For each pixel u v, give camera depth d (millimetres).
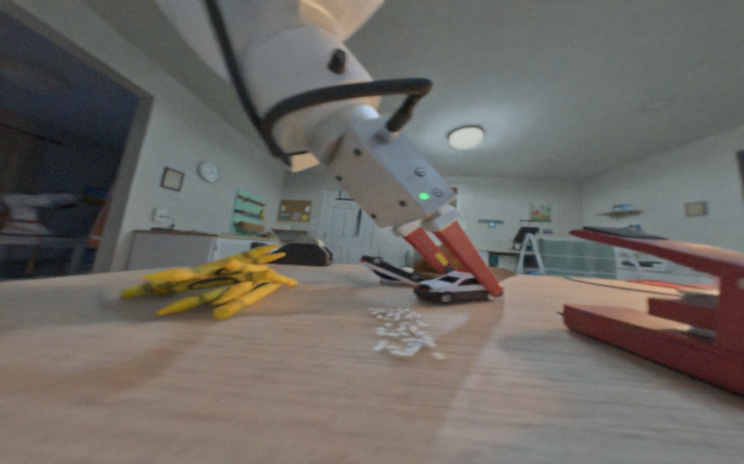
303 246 379
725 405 59
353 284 217
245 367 64
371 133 134
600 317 100
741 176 1809
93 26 1200
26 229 1624
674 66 1332
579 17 1092
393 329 101
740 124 1832
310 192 3530
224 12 121
